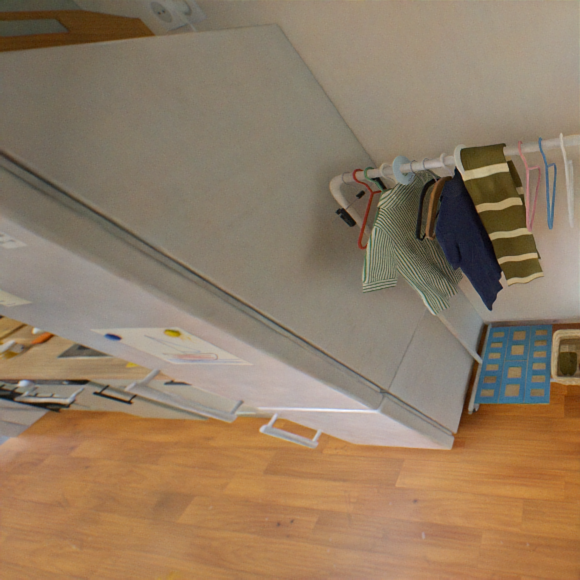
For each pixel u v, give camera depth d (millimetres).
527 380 1436
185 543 1300
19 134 413
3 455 1883
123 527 1404
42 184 432
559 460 1245
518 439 1338
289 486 1389
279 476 1433
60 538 1426
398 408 1046
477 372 1536
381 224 713
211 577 1190
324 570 1134
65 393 1460
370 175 763
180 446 1668
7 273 506
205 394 1301
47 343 1307
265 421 1676
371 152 1058
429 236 702
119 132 502
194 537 1311
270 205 719
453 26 770
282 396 921
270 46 767
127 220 498
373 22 779
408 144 1023
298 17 785
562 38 768
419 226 731
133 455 1687
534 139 971
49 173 432
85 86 473
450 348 1424
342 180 773
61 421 2000
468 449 1350
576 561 1015
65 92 454
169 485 1512
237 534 1285
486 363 1552
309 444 1194
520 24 755
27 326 1465
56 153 440
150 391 807
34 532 1473
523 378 1448
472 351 1484
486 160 695
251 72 715
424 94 899
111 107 497
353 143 997
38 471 1738
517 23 754
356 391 888
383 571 1098
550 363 1478
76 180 454
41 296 559
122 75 513
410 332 1158
